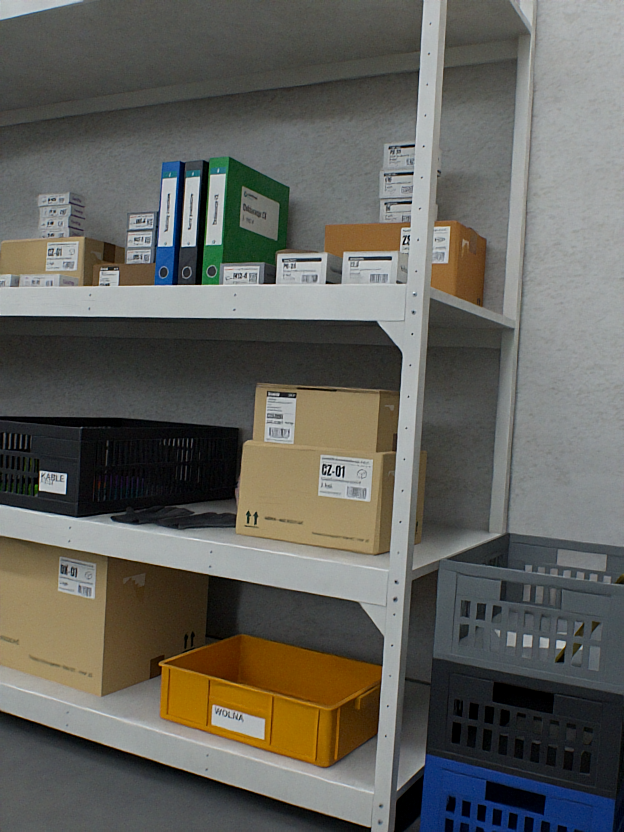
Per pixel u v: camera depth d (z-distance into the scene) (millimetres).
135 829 1439
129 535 1657
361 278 1478
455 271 1747
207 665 1811
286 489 1615
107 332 2422
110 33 1998
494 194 1949
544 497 1889
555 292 1884
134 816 1484
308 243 2169
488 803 1366
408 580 1407
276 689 1869
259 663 1892
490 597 1370
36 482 2143
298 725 1524
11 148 2659
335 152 2137
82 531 1712
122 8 1858
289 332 2151
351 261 1487
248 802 1566
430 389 2015
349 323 2006
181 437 2017
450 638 1398
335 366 2129
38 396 2588
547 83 1895
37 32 2010
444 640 1403
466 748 1385
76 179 2531
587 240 1853
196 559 1584
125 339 2435
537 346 1901
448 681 1399
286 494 1615
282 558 1501
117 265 2174
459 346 1948
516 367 1899
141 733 1639
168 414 2362
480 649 1377
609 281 1831
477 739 1377
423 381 1410
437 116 1395
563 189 1877
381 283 1462
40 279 1828
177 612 1980
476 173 1969
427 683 2002
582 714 1301
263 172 2232
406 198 1838
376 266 1466
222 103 2295
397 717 1405
